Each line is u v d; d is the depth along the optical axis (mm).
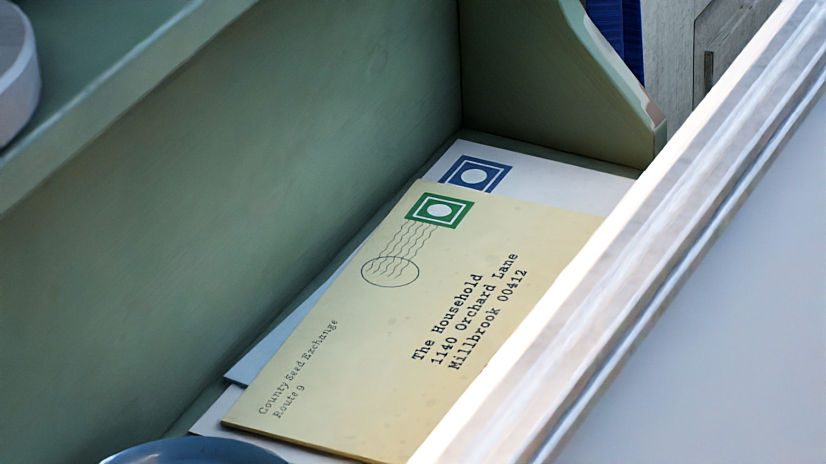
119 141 865
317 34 979
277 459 885
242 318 980
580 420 675
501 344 974
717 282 828
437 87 1094
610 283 707
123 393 909
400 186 1084
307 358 973
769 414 931
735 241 836
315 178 1008
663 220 735
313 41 978
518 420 650
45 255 839
